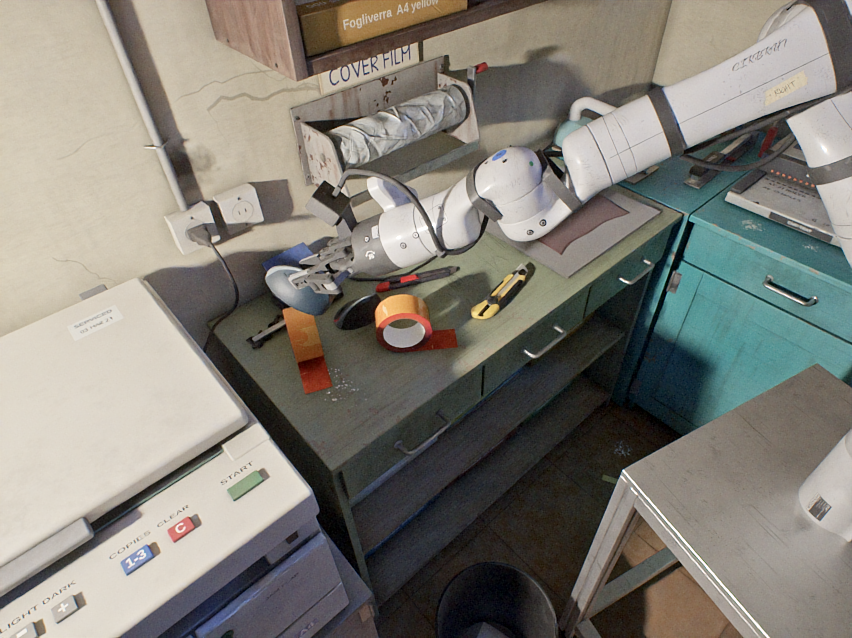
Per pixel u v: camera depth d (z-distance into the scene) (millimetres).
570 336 1647
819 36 479
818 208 1304
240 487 652
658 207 1378
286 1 664
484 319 1106
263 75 940
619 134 545
